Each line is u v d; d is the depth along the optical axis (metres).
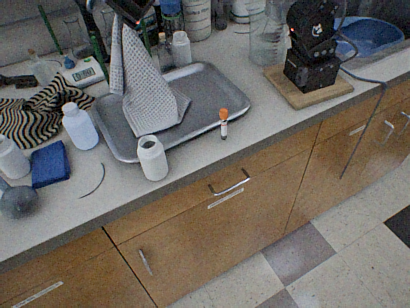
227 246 1.057
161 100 0.658
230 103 0.705
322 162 0.982
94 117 0.667
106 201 0.547
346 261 1.351
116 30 0.573
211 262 1.084
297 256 1.374
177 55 0.780
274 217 1.103
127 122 0.675
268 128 0.653
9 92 0.768
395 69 0.776
